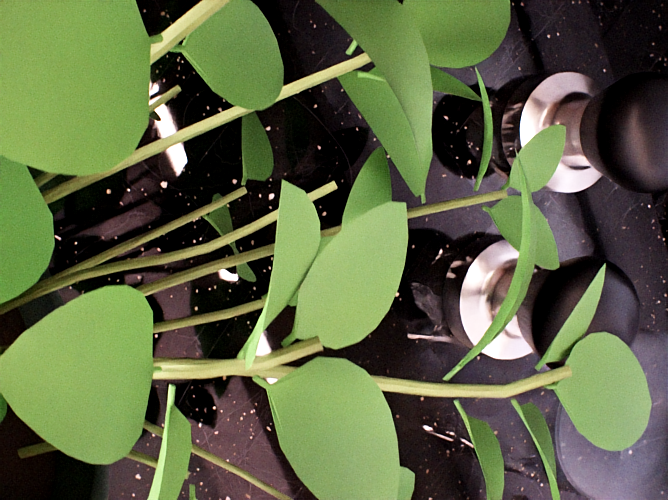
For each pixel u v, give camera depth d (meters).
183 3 0.426
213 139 0.438
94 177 0.330
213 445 0.451
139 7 0.419
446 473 0.501
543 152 0.395
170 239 0.434
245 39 0.266
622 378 0.338
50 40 0.212
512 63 0.494
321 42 0.453
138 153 0.326
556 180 0.489
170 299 0.437
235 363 0.253
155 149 0.325
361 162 0.467
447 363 0.495
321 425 0.263
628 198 0.531
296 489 0.469
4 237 0.258
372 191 0.365
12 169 0.257
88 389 0.228
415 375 0.489
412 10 0.325
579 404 0.324
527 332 0.434
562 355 0.327
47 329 0.216
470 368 0.501
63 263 0.417
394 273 0.273
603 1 0.513
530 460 0.521
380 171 0.369
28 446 0.311
